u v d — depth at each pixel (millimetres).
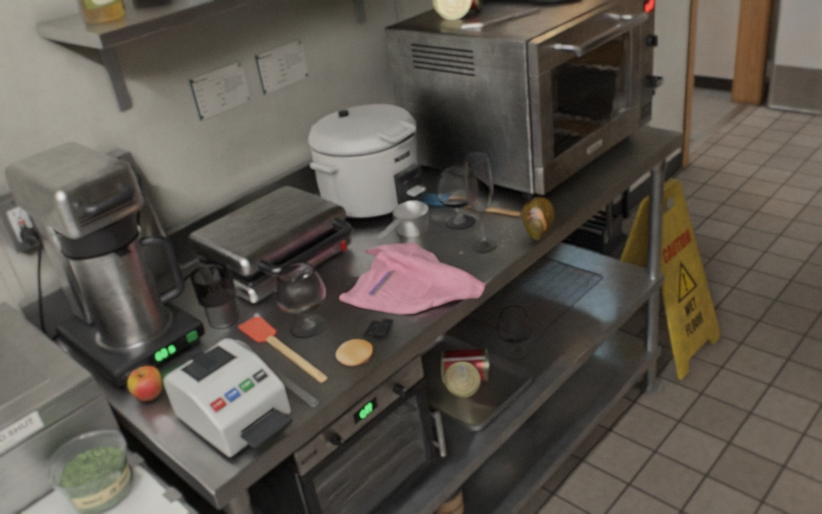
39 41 1452
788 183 3567
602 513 2080
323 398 1288
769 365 2502
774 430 2254
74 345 1463
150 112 1657
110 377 1367
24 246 1482
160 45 1634
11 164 1359
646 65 1971
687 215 2483
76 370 1201
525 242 1653
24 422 1125
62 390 1160
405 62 1890
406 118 1798
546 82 1650
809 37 4053
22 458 1136
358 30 2033
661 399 2433
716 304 2829
